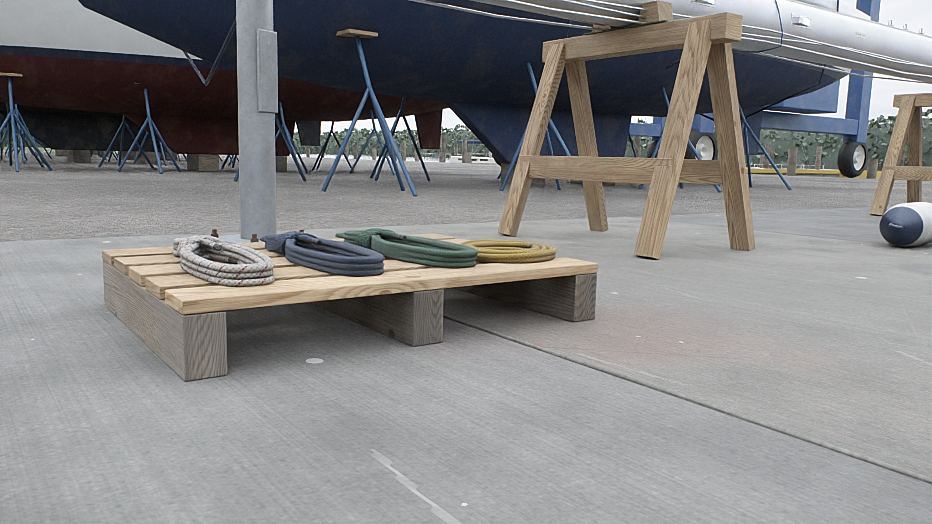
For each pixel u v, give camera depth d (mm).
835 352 1264
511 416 911
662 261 2360
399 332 1261
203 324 1015
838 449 837
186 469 736
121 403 921
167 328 1070
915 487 738
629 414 929
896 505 697
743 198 2639
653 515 665
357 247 1362
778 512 677
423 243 1517
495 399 973
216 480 713
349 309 1412
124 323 1329
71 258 2103
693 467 772
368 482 717
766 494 714
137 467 738
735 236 2722
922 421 931
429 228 3236
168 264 1303
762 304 1680
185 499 673
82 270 1904
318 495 688
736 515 669
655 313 1550
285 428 852
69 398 935
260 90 2446
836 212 5081
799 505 692
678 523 652
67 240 2504
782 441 851
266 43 2446
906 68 3938
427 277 1235
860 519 668
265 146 2496
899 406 987
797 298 1766
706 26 2422
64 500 665
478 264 1400
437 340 1253
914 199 5112
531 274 1359
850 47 3550
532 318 1471
